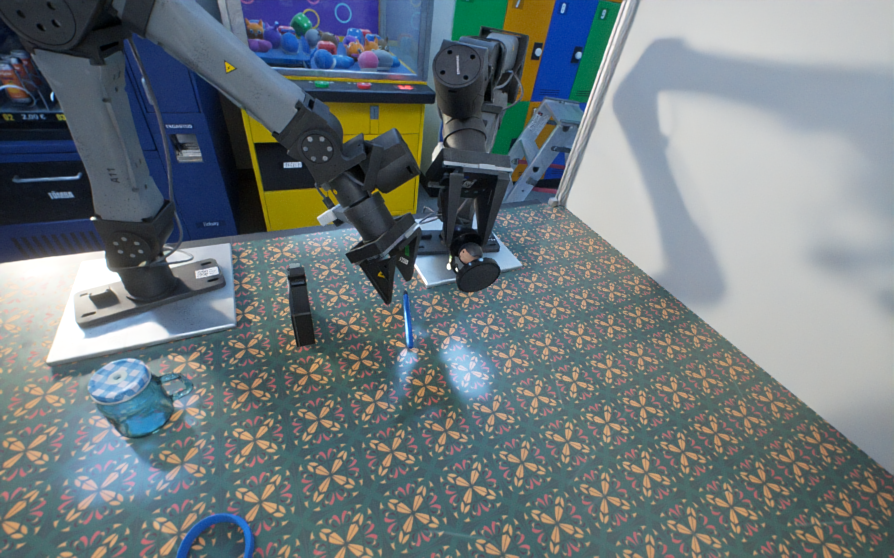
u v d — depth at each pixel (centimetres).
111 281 59.8
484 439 49.5
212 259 65.3
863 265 52.4
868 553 45.2
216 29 39.2
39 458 40.9
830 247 55.2
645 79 75.8
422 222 79.2
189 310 57.6
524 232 90.1
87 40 36.2
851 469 53.6
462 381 55.8
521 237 88.2
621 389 58.7
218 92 213.4
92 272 60.7
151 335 53.3
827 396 58.8
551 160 195.0
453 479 45.2
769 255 62.3
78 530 36.8
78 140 41.8
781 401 61.3
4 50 162.0
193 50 38.6
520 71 72.2
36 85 147.4
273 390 50.6
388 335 60.5
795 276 59.6
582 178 95.5
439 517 41.9
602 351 64.3
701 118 67.7
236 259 69.2
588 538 42.3
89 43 36.4
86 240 160.1
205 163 159.3
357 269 71.6
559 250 86.2
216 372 51.5
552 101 213.1
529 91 237.2
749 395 61.3
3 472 39.5
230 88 41.4
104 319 53.7
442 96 46.1
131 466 41.6
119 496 39.3
